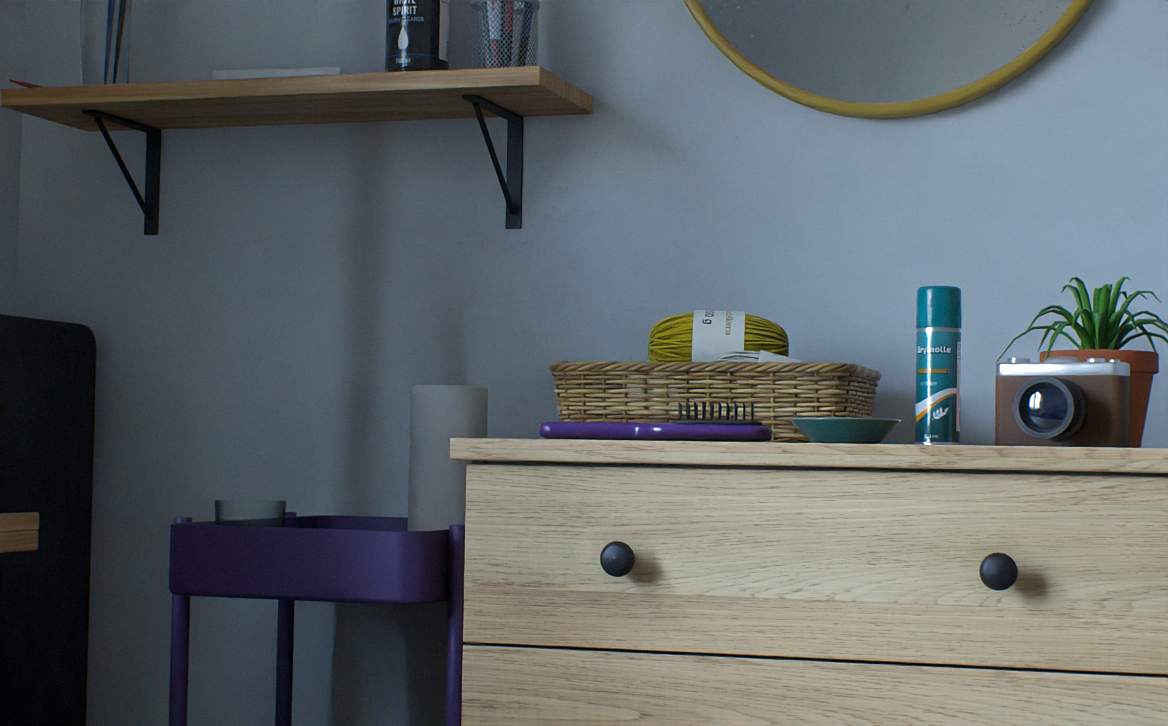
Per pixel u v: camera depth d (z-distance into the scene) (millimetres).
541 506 1995
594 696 1970
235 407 2594
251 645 2572
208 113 2513
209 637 2590
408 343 2528
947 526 1877
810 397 2125
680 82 2439
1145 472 1818
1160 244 2264
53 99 2465
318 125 2579
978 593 1866
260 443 2581
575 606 1980
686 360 2203
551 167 2483
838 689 1900
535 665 1989
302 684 2548
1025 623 1852
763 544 1928
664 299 2432
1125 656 1824
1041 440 1957
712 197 2420
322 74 2400
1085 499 1841
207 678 2588
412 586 2063
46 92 2469
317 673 2543
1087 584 1837
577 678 1976
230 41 2622
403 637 2511
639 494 1966
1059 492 1848
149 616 2617
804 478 1919
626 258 2448
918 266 2343
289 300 2579
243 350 2595
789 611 1917
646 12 2456
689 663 1943
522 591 1997
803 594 1914
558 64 2486
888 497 1894
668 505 1957
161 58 2650
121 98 2438
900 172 2355
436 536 2091
